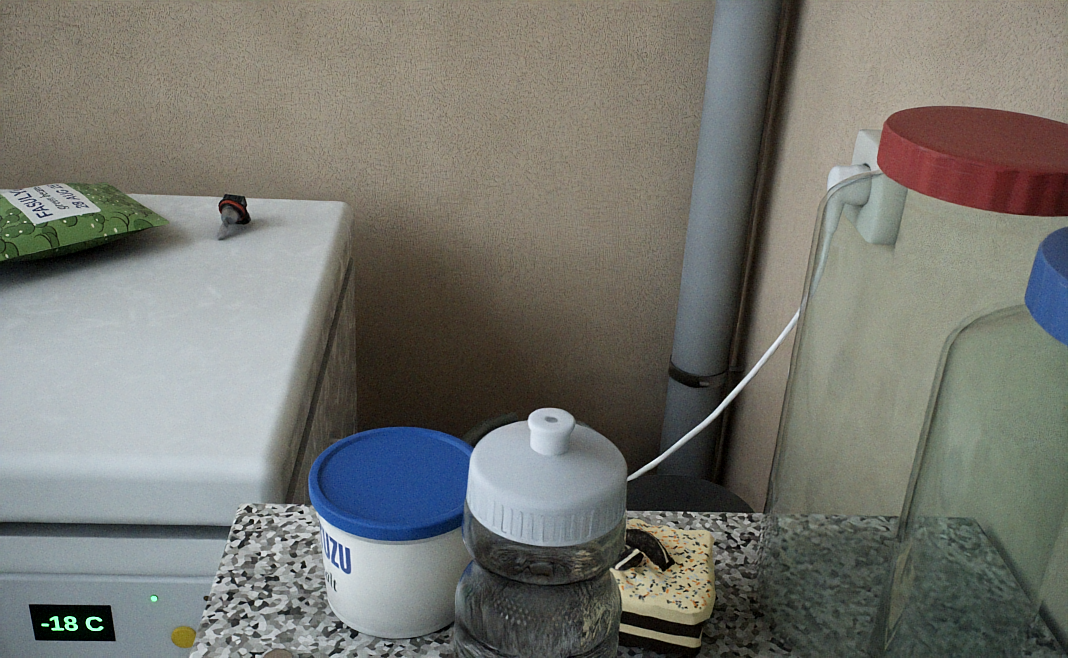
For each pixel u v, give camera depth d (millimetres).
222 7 1300
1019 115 591
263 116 1360
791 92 1296
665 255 1466
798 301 1246
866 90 1052
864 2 1064
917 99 932
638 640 635
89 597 852
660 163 1409
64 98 1340
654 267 1473
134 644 875
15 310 1010
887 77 1000
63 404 869
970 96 834
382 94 1354
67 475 804
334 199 1412
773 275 1349
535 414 443
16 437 824
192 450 821
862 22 1068
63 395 881
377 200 1415
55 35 1307
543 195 1421
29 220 1084
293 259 1148
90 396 882
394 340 1505
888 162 552
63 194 1142
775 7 1239
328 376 1103
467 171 1403
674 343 1453
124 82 1335
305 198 1410
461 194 1416
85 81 1332
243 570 687
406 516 606
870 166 971
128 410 866
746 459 1450
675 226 1448
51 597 851
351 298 1309
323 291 1091
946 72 877
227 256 1146
